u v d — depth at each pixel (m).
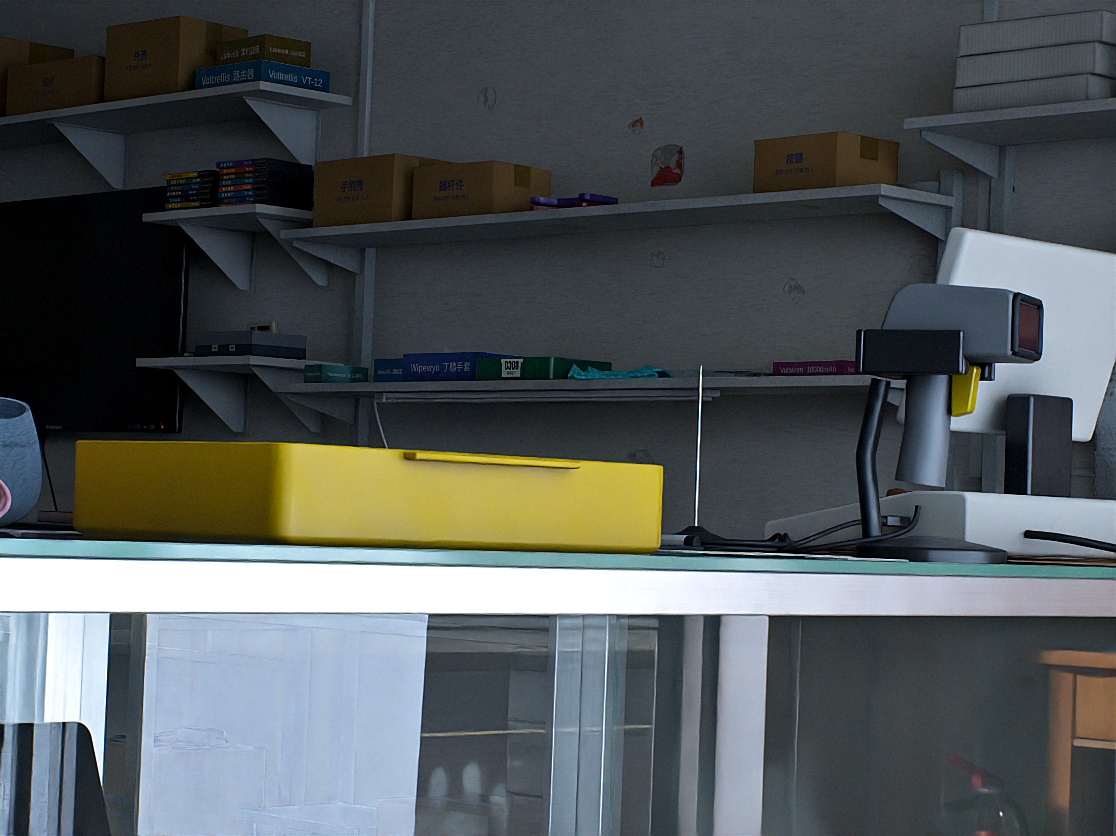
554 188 5.443
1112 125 4.341
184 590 1.260
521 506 1.438
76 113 6.184
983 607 1.699
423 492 1.389
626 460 5.260
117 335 6.320
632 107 5.302
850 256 4.894
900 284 4.810
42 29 6.764
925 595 1.658
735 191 5.099
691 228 5.173
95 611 1.225
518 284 5.501
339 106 5.916
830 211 4.801
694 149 5.179
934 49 4.786
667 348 5.200
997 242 2.078
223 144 6.217
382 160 5.453
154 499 1.394
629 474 1.497
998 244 2.080
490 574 1.399
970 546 1.839
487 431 5.542
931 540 1.850
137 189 6.294
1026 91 4.342
